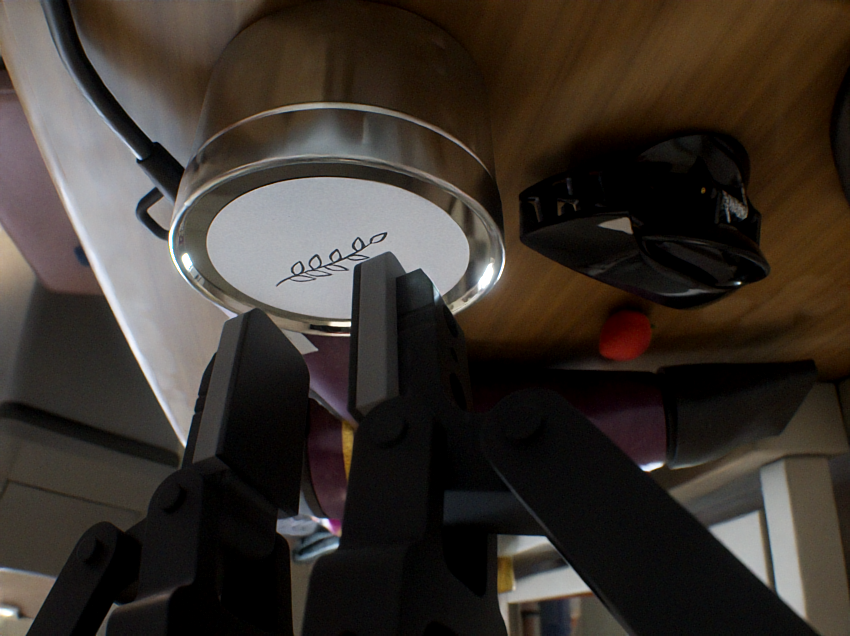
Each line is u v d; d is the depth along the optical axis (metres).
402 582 0.066
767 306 0.292
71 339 1.014
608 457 0.071
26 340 0.946
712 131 0.186
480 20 0.152
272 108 0.128
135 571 0.098
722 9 0.145
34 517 0.953
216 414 0.109
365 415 0.096
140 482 1.072
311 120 0.124
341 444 0.314
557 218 0.187
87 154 0.190
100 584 0.093
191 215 0.139
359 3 0.143
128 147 0.174
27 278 1.023
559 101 0.177
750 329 0.315
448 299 0.176
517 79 0.170
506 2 0.147
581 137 0.191
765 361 0.356
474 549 0.092
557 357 0.342
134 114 0.176
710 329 0.315
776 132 0.185
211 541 0.092
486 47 0.160
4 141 0.584
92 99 0.158
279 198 0.134
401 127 0.128
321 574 0.071
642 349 0.281
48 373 0.962
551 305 0.289
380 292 0.111
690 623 0.055
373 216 0.141
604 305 0.290
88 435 0.991
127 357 1.105
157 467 1.099
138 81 0.164
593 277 0.205
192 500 0.096
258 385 0.119
